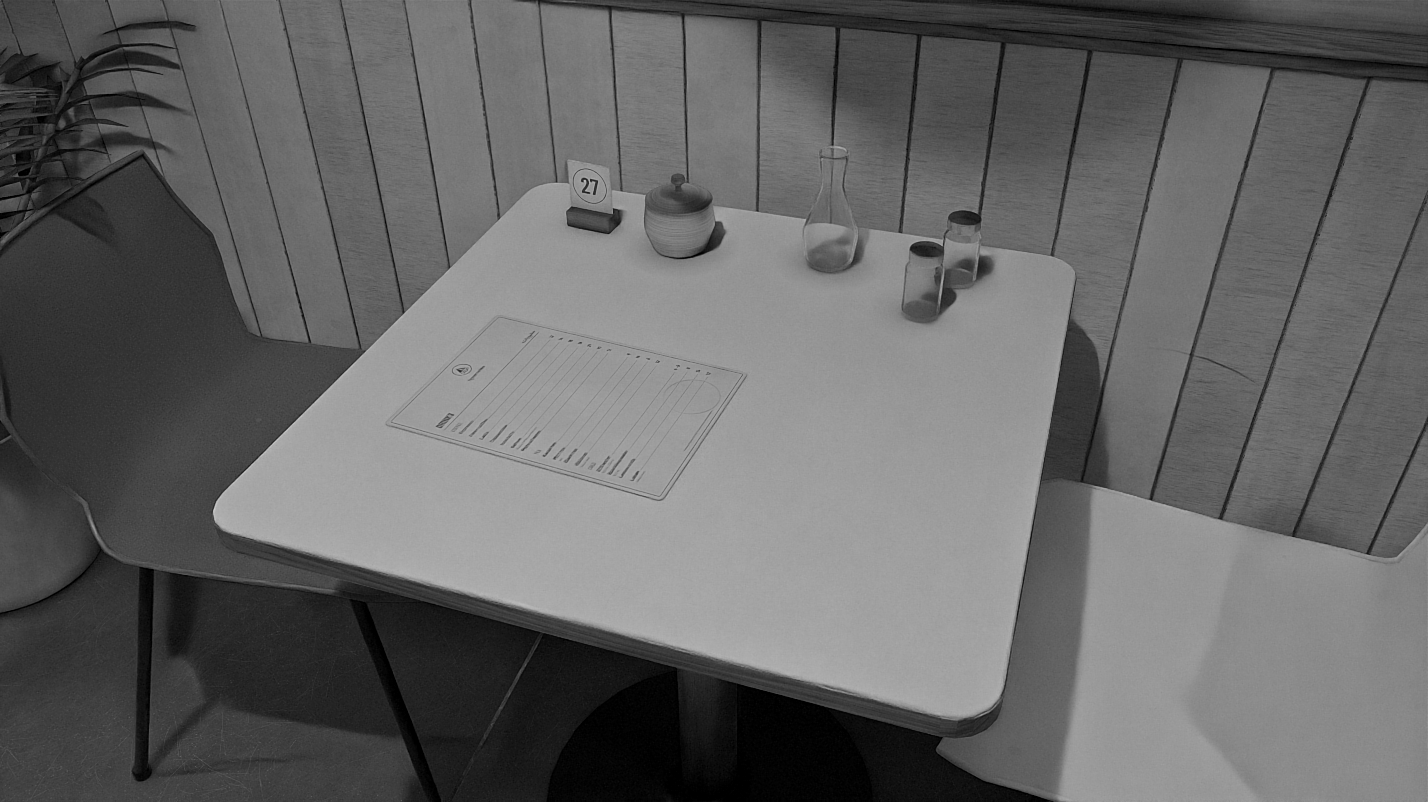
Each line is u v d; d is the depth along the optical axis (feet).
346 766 5.532
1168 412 5.054
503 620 3.137
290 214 5.855
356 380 3.898
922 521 3.321
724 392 3.817
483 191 5.428
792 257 4.521
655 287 4.354
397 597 4.309
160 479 4.880
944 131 4.607
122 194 4.832
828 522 3.322
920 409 3.740
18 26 5.660
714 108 4.838
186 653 6.098
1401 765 3.668
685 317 4.187
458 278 4.420
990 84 4.445
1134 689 4.016
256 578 4.364
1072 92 4.374
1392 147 4.159
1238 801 3.627
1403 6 3.910
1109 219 4.623
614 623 3.025
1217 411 4.983
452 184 5.456
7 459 5.791
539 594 3.109
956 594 3.094
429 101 5.226
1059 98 4.401
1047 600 4.339
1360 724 3.870
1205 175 4.410
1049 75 4.362
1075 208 4.637
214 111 5.614
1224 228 4.508
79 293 4.653
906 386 3.840
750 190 5.014
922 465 3.518
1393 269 4.411
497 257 4.544
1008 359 3.957
